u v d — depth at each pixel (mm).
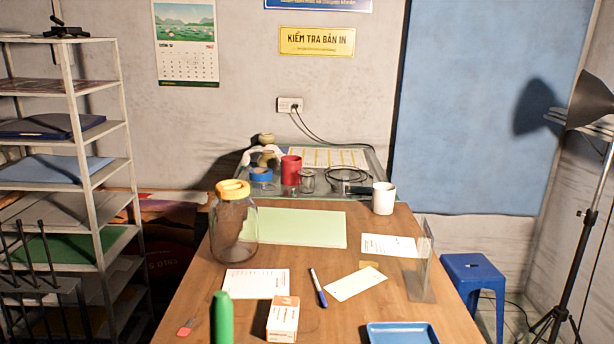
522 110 1867
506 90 1826
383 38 1825
